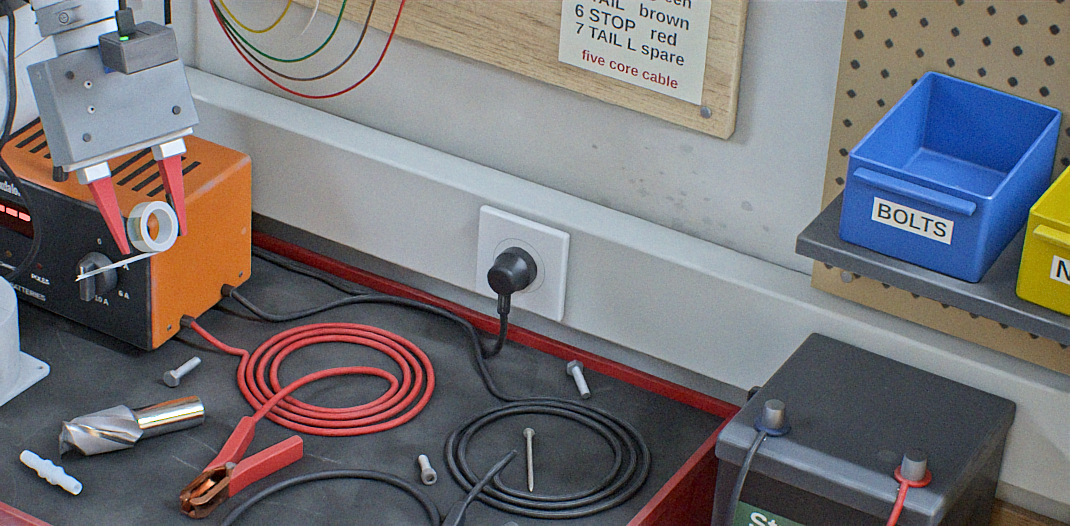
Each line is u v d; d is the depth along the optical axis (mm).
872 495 1901
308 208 2306
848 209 1845
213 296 2246
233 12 2312
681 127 2122
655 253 2134
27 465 2049
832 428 1965
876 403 1997
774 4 2027
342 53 2269
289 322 2261
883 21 1956
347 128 2280
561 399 2177
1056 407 1999
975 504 1999
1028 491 2102
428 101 2244
